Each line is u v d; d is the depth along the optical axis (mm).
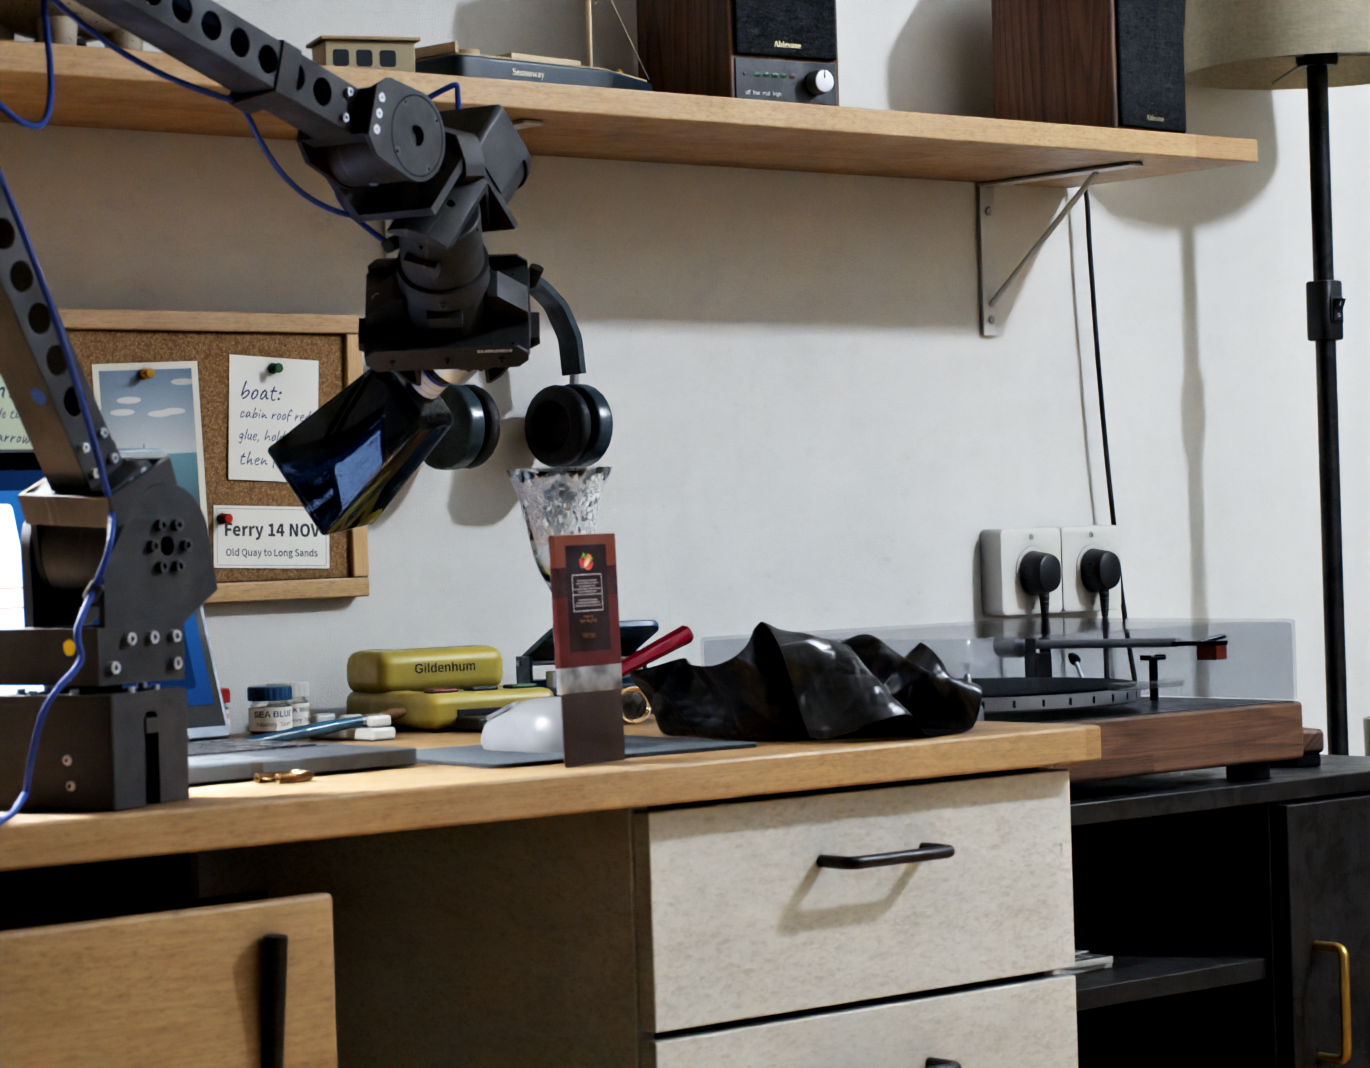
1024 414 3212
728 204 2972
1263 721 2798
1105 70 3013
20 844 1813
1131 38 3022
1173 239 3356
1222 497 3397
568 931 2194
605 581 2151
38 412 1891
